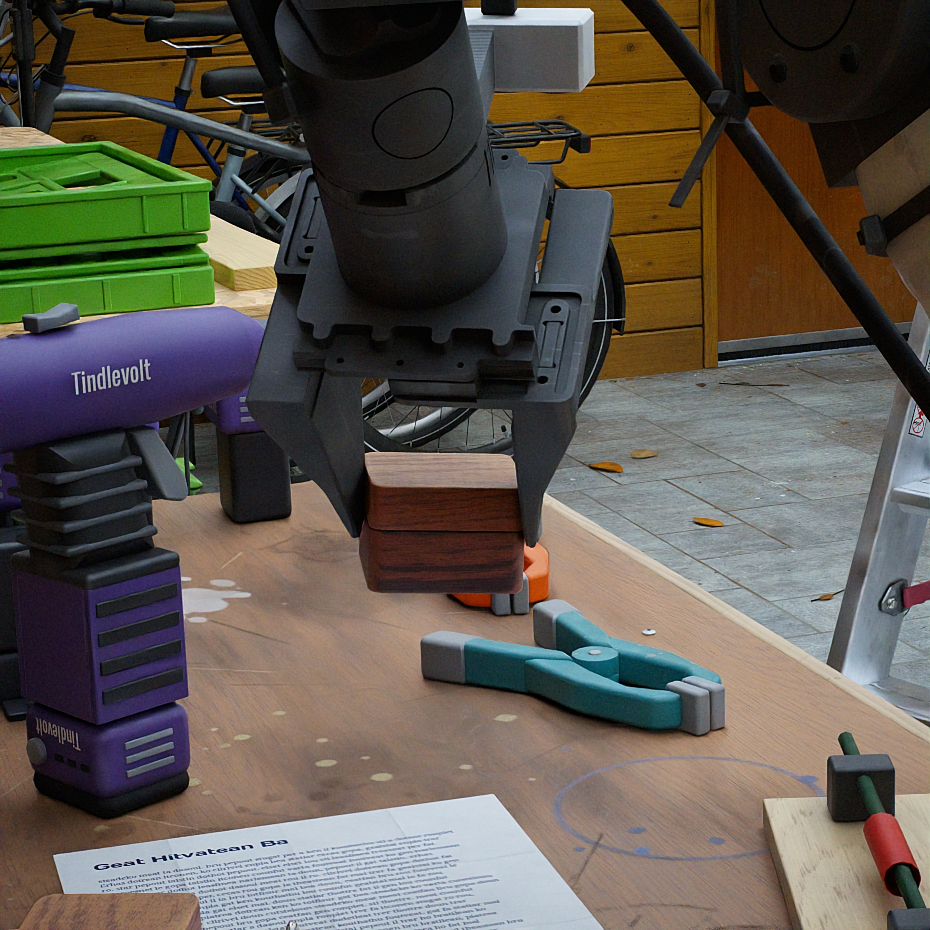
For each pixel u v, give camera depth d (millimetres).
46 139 3067
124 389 935
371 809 958
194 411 3492
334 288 784
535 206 794
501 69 823
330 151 723
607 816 942
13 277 1730
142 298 1761
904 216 447
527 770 994
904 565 2928
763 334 6353
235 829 942
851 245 6385
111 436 941
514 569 832
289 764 1010
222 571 1303
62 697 956
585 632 1108
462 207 746
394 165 721
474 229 757
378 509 822
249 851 917
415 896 871
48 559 941
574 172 6032
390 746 1027
